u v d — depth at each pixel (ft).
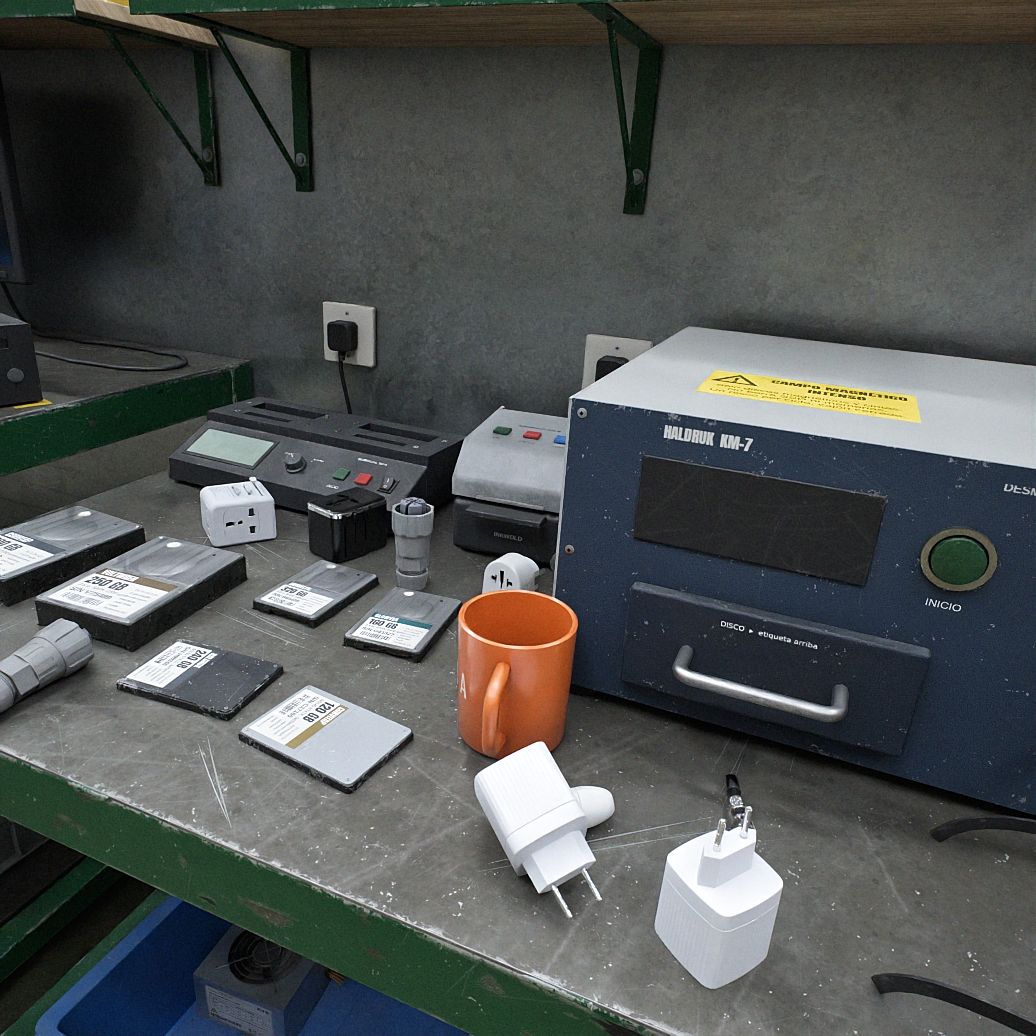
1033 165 2.542
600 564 1.865
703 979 1.299
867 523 1.590
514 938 1.365
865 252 2.805
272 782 1.684
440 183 3.331
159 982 3.612
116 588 2.245
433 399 3.685
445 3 2.334
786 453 1.614
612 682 1.959
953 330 2.778
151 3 2.711
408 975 1.431
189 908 3.701
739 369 2.175
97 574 2.316
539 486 2.622
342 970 1.505
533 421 2.923
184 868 1.601
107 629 2.110
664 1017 1.249
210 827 1.558
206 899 1.606
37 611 2.185
